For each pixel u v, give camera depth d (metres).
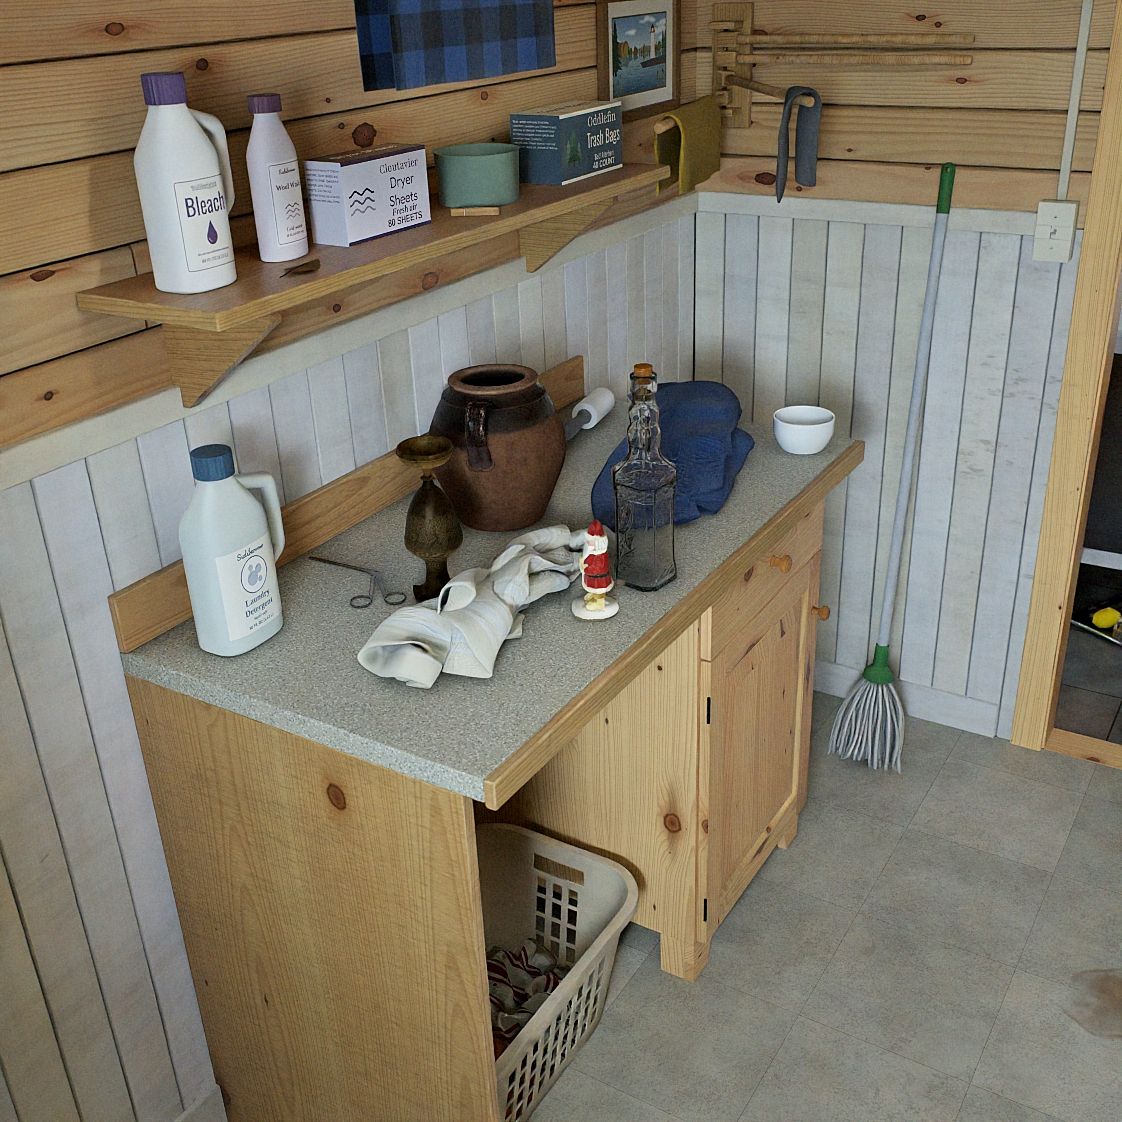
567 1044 2.110
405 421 2.117
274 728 1.563
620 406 2.510
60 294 1.497
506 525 1.976
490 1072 1.622
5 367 1.455
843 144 2.635
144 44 1.526
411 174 1.757
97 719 1.679
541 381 2.425
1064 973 2.308
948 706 3.022
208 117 1.468
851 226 2.695
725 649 2.056
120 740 1.721
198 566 1.602
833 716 3.102
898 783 2.846
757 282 2.864
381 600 1.790
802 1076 2.121
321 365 1.911
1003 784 2.828
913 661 3.038
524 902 2.348
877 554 2.974
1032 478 2.705
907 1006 2.251
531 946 2.319
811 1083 2.107
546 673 1.591
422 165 1.773
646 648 1.655
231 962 1.856
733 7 2.624
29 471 1.492
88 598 1.625
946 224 2.554
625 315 2.694
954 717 3.025
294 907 1.703
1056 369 2.586
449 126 2.056
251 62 1.674
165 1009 1.909
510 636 1.669
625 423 2.419
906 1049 2.164
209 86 1.623
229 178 1.511
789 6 2.582
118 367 1.591
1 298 1.432
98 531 1.617
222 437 1.768
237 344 1.570
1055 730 3.008
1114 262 2.432
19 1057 1.684
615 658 1.620
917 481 2.852
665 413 2.132
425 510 1.709
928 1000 2.262
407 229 1.776
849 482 2.939
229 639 1.643
